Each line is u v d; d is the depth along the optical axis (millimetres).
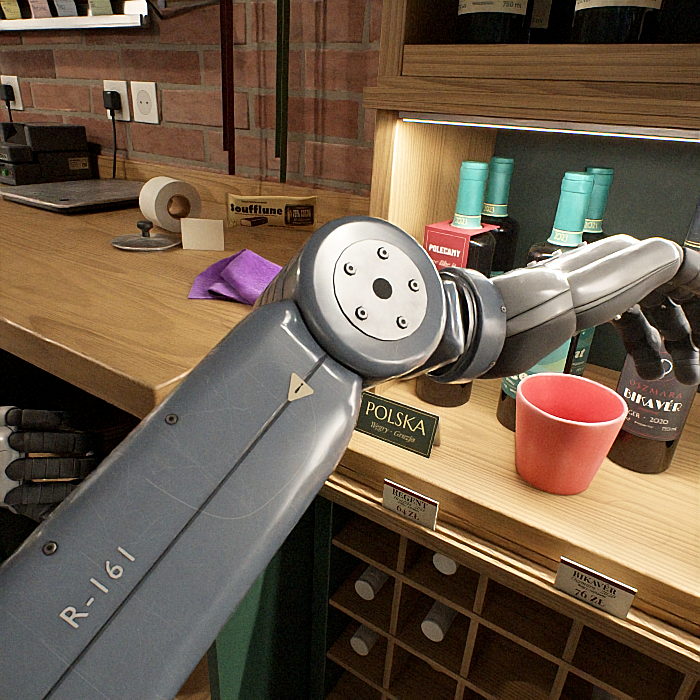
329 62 944
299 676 841
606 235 655
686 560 484
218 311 594
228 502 193
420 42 569
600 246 336
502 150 827
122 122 1287
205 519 188
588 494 561
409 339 244
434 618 687
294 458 209
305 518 716
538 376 593
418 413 607
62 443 627
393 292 245
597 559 489
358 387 232
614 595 469
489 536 548
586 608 481
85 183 1198
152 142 1252
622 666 575
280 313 223
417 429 608
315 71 964
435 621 683
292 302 228
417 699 758
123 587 172
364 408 640
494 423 679
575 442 514
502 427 671
